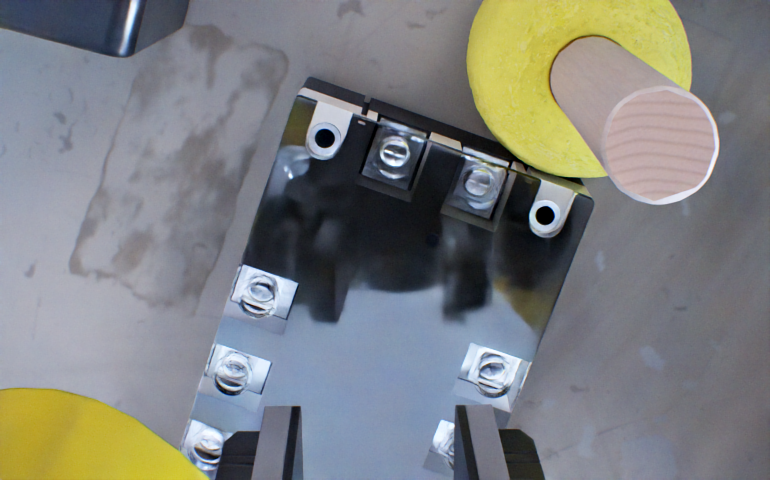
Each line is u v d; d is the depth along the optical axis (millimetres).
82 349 347
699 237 335
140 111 331
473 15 323
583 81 232
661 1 284
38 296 344
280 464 222
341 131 297
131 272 341
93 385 349
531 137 284
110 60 328
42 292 343
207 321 344
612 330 342
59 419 63
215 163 334
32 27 259
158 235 339
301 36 326
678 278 338
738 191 332
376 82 328
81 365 348
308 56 327
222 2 324
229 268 340
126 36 261
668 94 195
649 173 198
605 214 335
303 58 327
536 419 348
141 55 328
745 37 323
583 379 345
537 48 276
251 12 324
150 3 267
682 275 338
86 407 66
